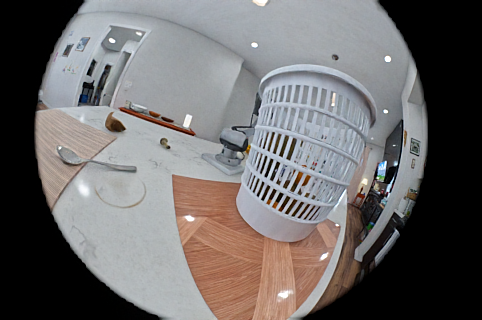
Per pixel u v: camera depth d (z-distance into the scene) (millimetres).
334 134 255
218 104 2278
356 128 89
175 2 848
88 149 108
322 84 110
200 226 129
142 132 417
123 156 191
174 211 138
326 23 593
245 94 2889
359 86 74
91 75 1875
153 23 1191
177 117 1953
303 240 124
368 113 86
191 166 337
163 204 141
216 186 273
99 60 1968
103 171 109
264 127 182
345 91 93
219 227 139
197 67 1911
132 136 321
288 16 823
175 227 109
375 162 1897
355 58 713
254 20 1124
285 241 122
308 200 112
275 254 96
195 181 257
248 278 54
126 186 124
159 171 227
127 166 163
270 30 1221
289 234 121
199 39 1761
